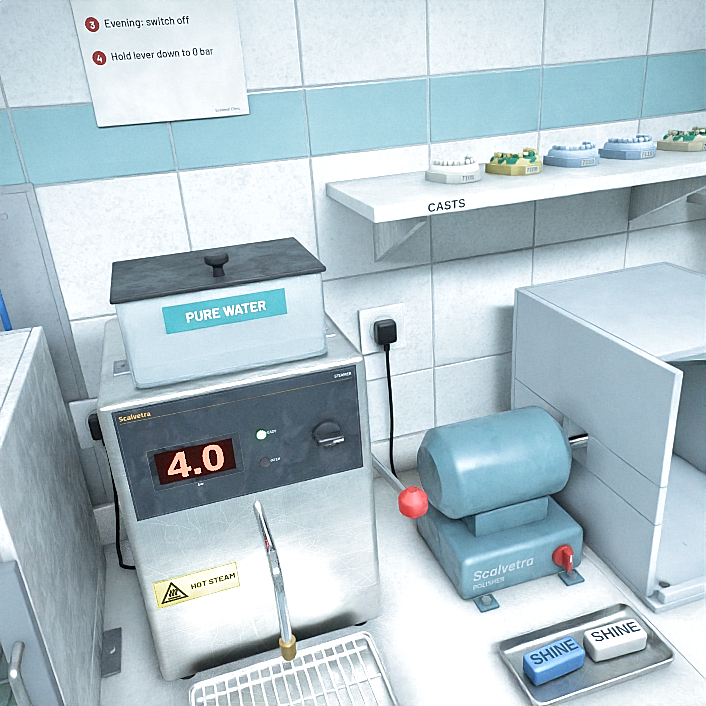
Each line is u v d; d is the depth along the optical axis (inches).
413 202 33.15
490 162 39.23
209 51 36.04
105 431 27.52
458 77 40.93
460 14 39.59
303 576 33.35
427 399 48.99
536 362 42.97
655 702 31.36
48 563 28.20
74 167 36.30
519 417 38.23
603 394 36.74
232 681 33.22
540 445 37.04
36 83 34.39
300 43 37.51
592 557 40.31
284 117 38.65
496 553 37.09
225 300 27.52
